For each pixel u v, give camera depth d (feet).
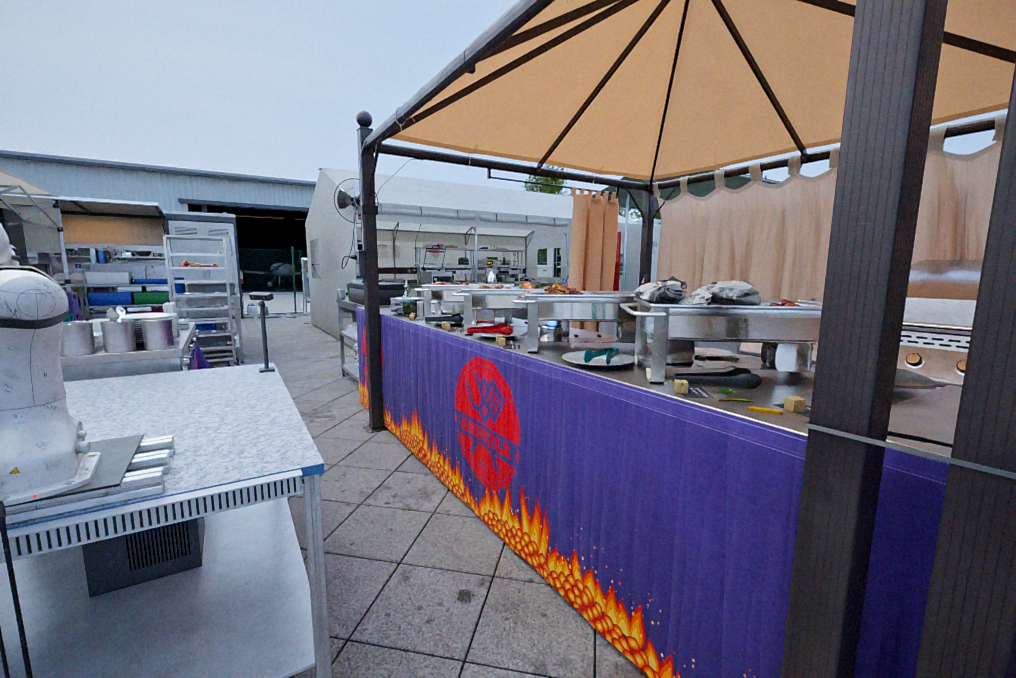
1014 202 1.883
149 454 3.195
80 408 4.659
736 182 24.094
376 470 8.929
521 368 5.769
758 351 9.629
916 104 2.181
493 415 6.471
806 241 11.507
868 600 3.001
